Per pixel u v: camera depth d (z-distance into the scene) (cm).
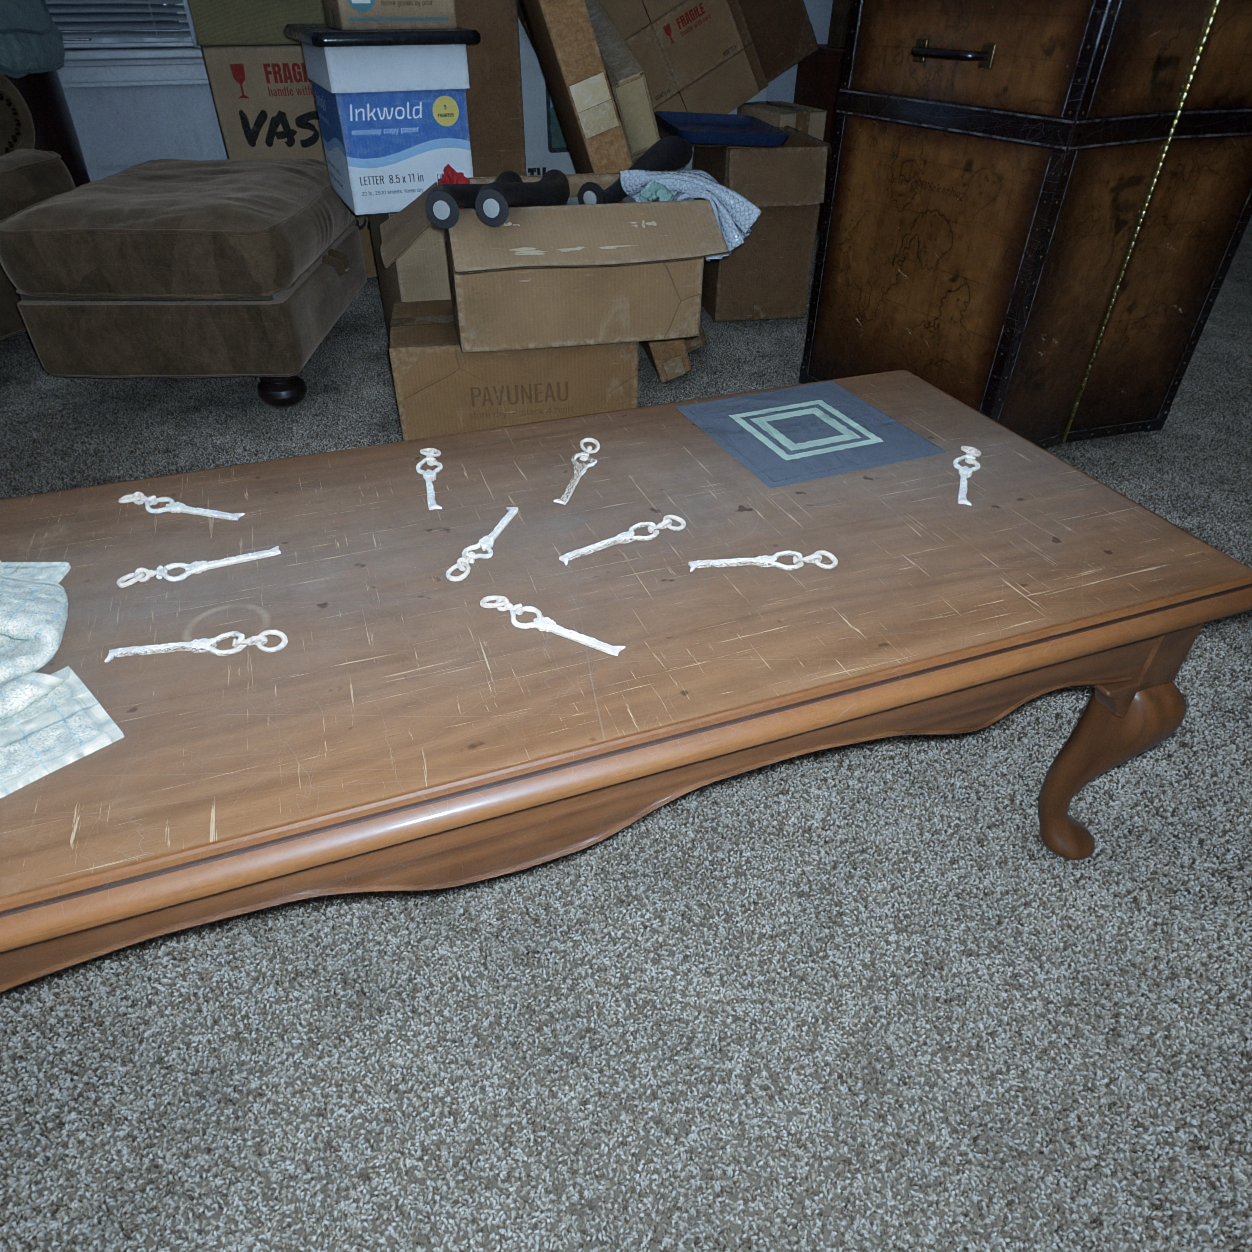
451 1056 78.4
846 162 172.7
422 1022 81.2
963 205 152.5
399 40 163.2
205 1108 74.8
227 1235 67.3
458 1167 71.3
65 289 174.6
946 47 146.3
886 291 173.6
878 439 94.4
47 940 51.8
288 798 52.8
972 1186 70.4
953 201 154.0
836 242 181.5
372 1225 68.0
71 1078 77.0
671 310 160.5
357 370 216.0
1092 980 84.9
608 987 84.3
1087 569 73.9
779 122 257.6
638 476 87.3
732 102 271.0
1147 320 165.7
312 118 251.6
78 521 79.5
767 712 59.9
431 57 169.6
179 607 68.7
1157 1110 75.7
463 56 171.7
